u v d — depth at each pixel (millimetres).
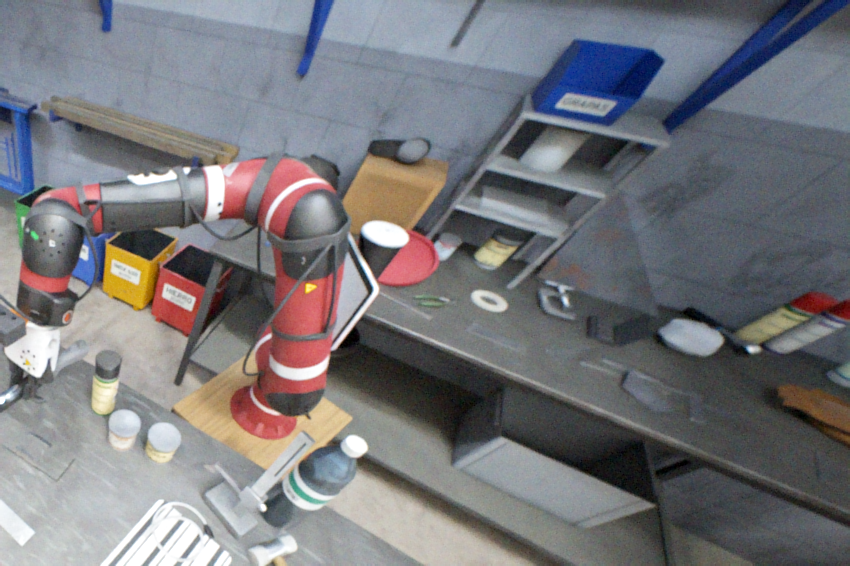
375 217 1674
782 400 1225
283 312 675
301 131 1878
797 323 1271
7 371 1162
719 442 1117
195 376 2409
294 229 575
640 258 1436
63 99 2435
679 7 1149
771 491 1079
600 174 1358
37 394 1113
